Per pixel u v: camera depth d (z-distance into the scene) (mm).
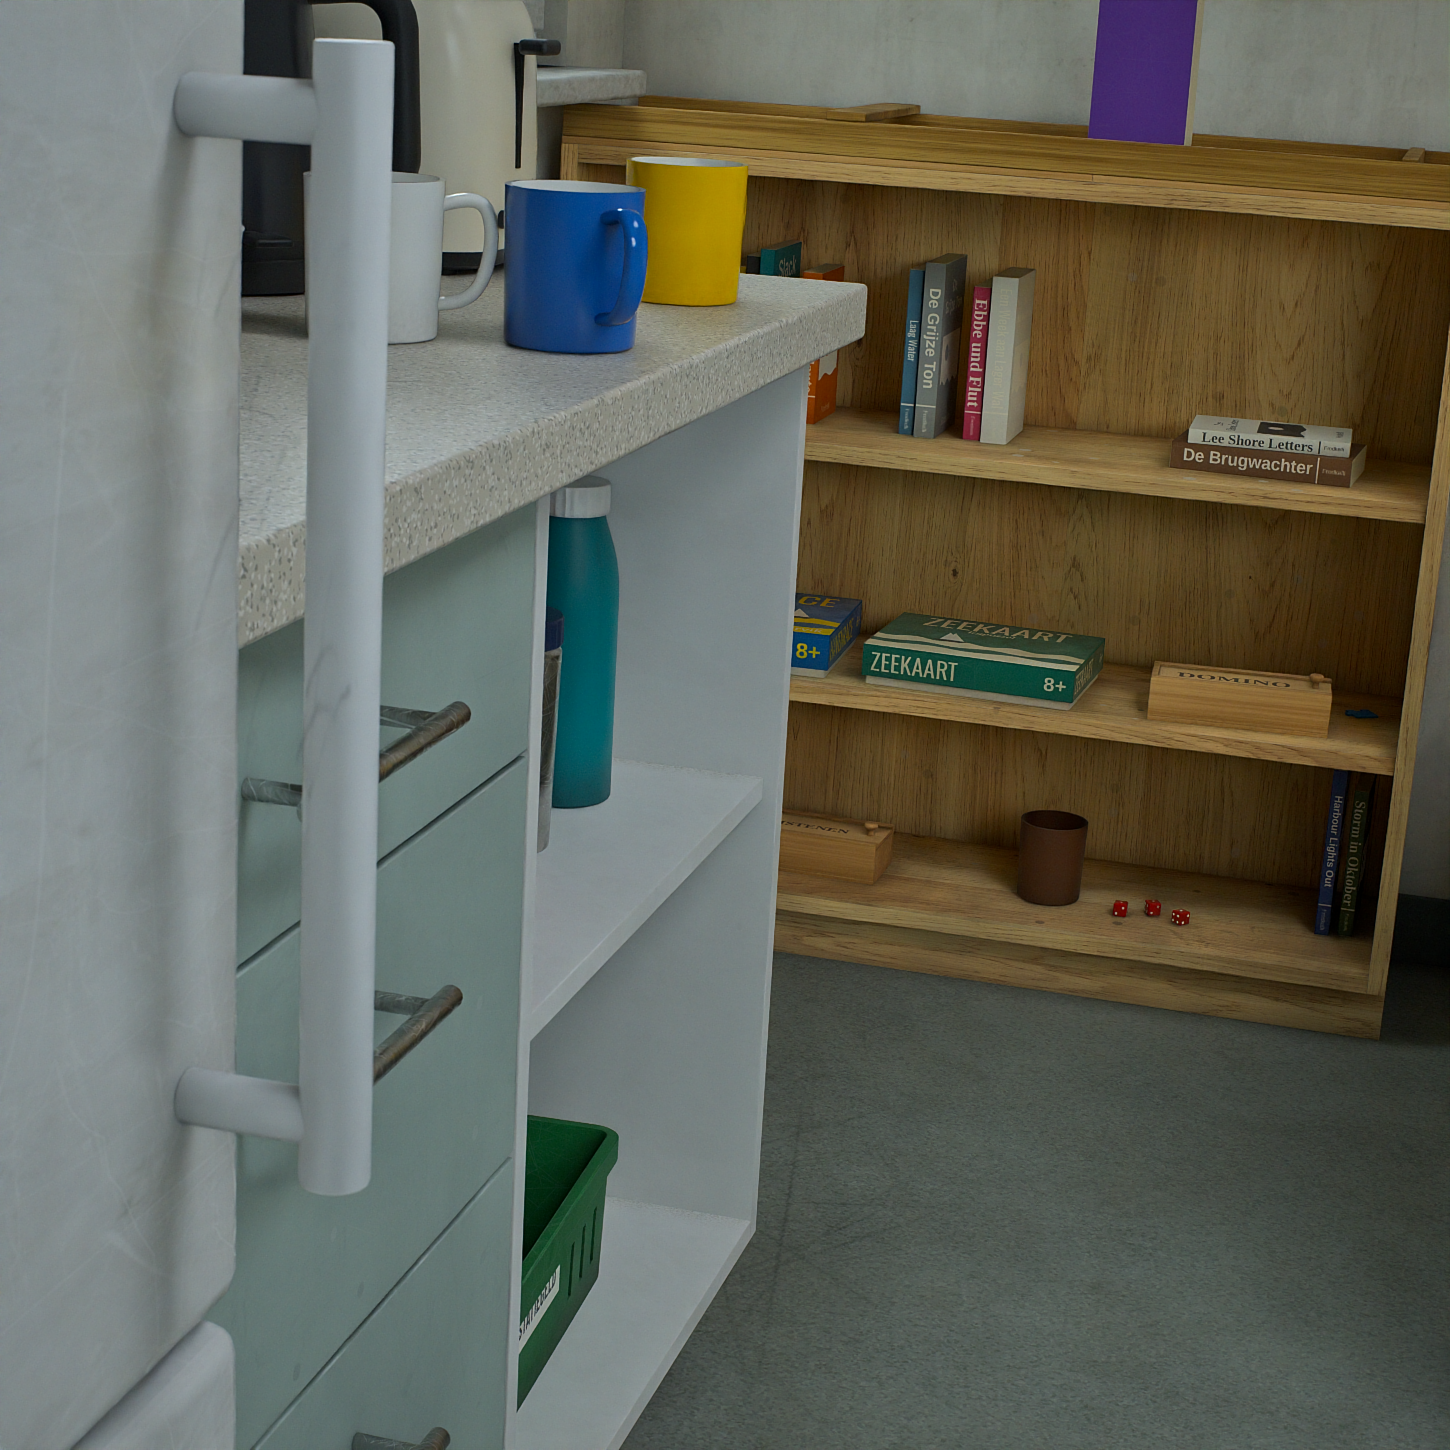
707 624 2064
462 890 1413
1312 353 3133
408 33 1743
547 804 1870
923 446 3049
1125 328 3184
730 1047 2147
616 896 1799
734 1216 2183
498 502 1274
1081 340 3202
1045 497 3260
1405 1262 2498
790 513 2025
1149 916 3155
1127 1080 2883
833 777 3422
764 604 2048
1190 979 3074
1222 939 3091
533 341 1551
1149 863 3337
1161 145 2838
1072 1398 2226
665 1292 2054
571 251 1531
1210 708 3023
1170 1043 2991
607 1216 2173
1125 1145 2720
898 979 3137
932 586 3326
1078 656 3106
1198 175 2835
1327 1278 2459
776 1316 2335
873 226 3236
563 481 1363
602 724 1973
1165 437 3203
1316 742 2986
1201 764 3288
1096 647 3154
